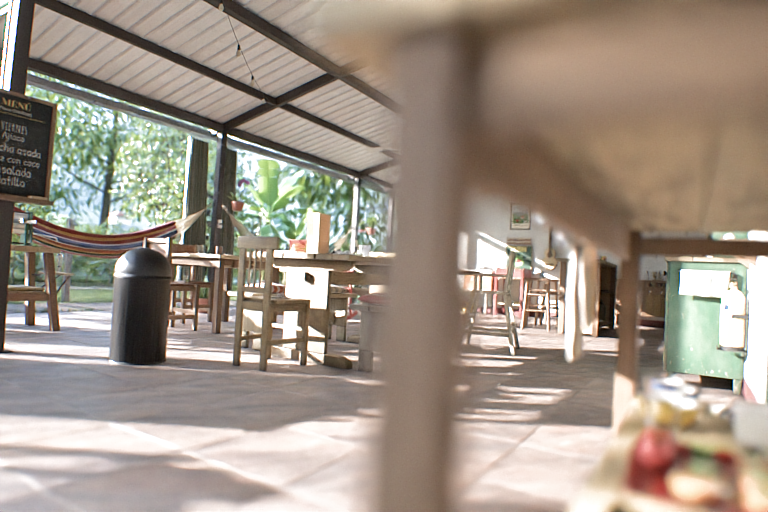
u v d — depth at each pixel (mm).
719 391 3259
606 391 3109
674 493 842
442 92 369
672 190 952
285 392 2657
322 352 3517
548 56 348
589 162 777
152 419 2053
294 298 3509
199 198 7239
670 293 3399
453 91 366
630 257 1654
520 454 1890
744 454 967
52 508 1257
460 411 391
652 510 698
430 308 364
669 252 1610
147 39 5195
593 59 332
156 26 5057
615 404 1651
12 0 3280
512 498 1497
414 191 377
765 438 1109
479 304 10259
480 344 5099
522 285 9238
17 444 1667
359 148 9112
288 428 2055
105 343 3833
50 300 4264
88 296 8299
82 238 5731
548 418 2427
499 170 539
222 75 6028
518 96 358
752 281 2921
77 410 2099
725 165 739
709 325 3267
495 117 366
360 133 8446
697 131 591
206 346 3999
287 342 3330
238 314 3298
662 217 1316
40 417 1969
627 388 1635
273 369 3247
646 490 852
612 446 1093
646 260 8700
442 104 369
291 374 3126
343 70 6236
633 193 1008
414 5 363
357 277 4129
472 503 1451
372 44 419
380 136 8687
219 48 5546
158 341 3195
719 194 961
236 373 3057
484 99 371
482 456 1850
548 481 1640
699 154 690
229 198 7705
